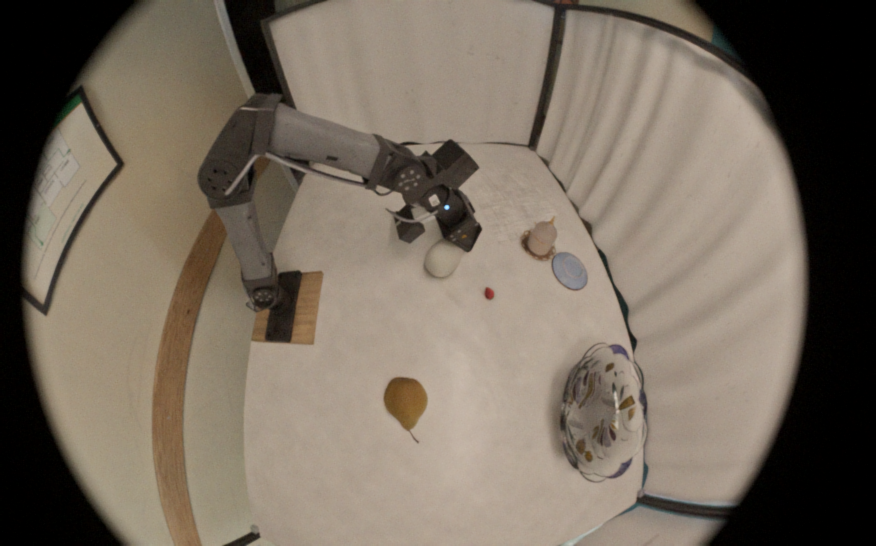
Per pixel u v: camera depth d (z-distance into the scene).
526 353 0.423
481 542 0.226
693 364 0.189
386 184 0.305
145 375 0.276
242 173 0.181
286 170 1.143
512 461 0.318
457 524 0.258
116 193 0.186
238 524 0.329
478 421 0.367
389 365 0.434
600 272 0.498
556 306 0.466
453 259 0.466
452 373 0.418
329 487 0.306
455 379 0.412
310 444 0.353
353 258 0.567
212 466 0.394
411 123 0.770
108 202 0.164
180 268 0.478
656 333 0.323
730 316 0.107
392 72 0.574
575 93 0.440
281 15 0.271
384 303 0.501
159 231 0.379
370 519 0.271
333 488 0.306
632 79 0.212
